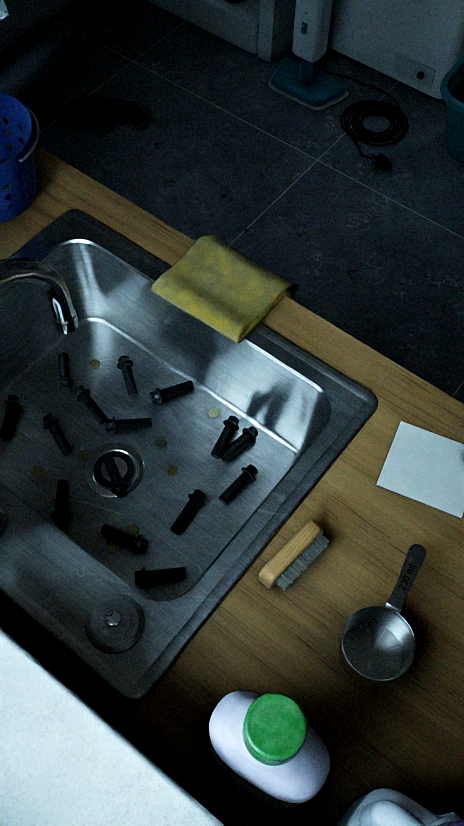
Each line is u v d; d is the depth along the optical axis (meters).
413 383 1.073
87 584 0.930
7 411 1.222
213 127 2.663
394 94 2.750
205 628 0.907
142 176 2.547
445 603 0.923
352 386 1.066
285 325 1.120
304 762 0.648
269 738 0.600
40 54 2.849
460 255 2.388
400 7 2.522
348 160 2.588
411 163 2.582
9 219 1.213
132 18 2.955
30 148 1.152
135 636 0.894
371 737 0.850
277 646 0.897
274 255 2.385
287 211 2.474
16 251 1.182
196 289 1.130
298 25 2.542
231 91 2.754
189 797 0.630
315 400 1.089
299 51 2.614
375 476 1.004
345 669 0.875
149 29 2.923
